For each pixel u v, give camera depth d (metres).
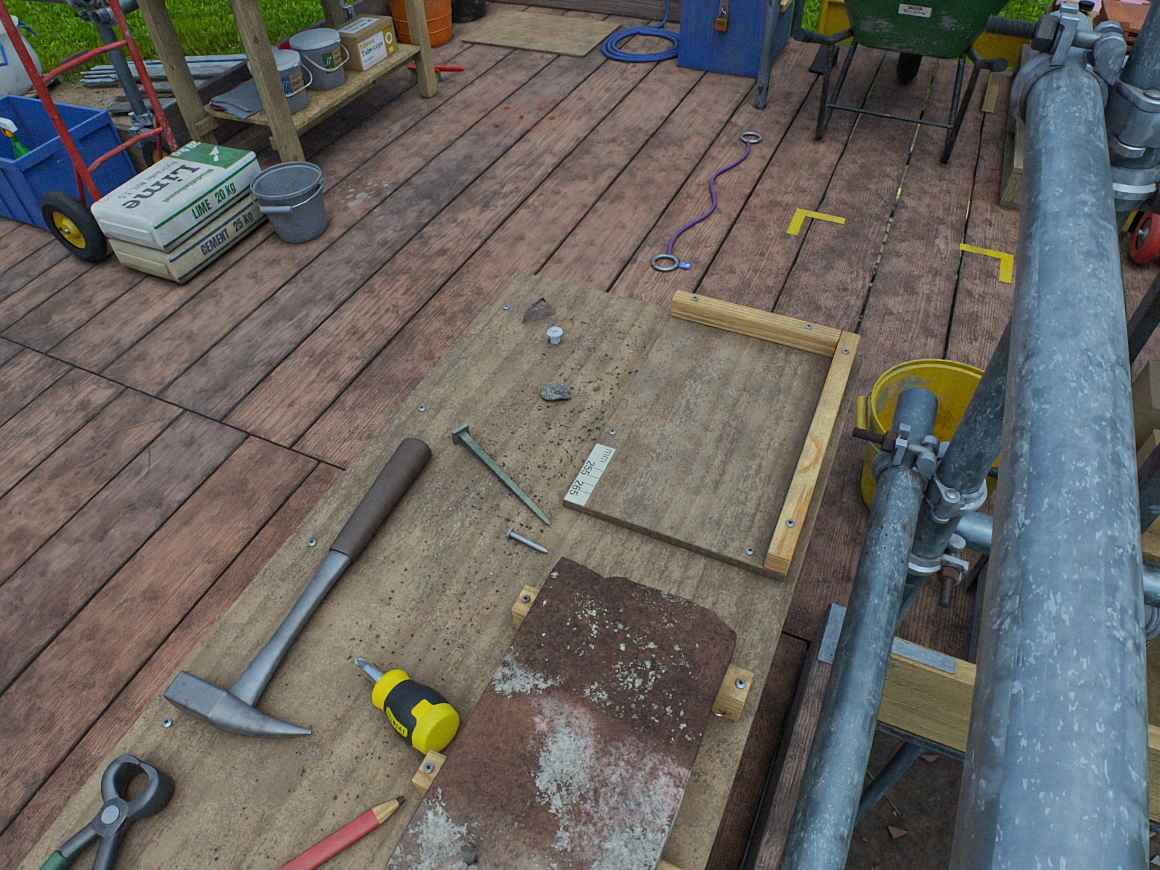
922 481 0.806
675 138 2.793
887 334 1.989
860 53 3.336
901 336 1.982
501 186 2.588
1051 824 0.177
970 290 2.111
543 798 0.470
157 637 1.446
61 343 2.093
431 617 0.623
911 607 1.438
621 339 0.856
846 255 2.243
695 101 3.013
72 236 2.292
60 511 1.670
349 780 0.534
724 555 0.642
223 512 1.654
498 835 0.457
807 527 0.672
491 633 0.611
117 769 0.518
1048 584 0.225
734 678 0.538
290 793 0.528
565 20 3.693
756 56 3.090
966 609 1.429
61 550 1.595
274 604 0.636
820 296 2.110
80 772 1.265
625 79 3.187
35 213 2.482
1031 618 0.221
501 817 0.464
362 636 0.613
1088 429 0.263
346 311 2.136
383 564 0.660
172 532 1.620
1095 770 0.184
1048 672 0.205
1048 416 0.275
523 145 2.795
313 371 1.965
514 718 0.506
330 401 1.888
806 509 0.640
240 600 0.639
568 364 0.830
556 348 0.849
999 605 0.235
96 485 1.720
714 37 3.109
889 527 0.754
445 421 0.777
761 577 0.638
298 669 0.594
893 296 2.101
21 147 2.714
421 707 0.527
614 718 0.504
